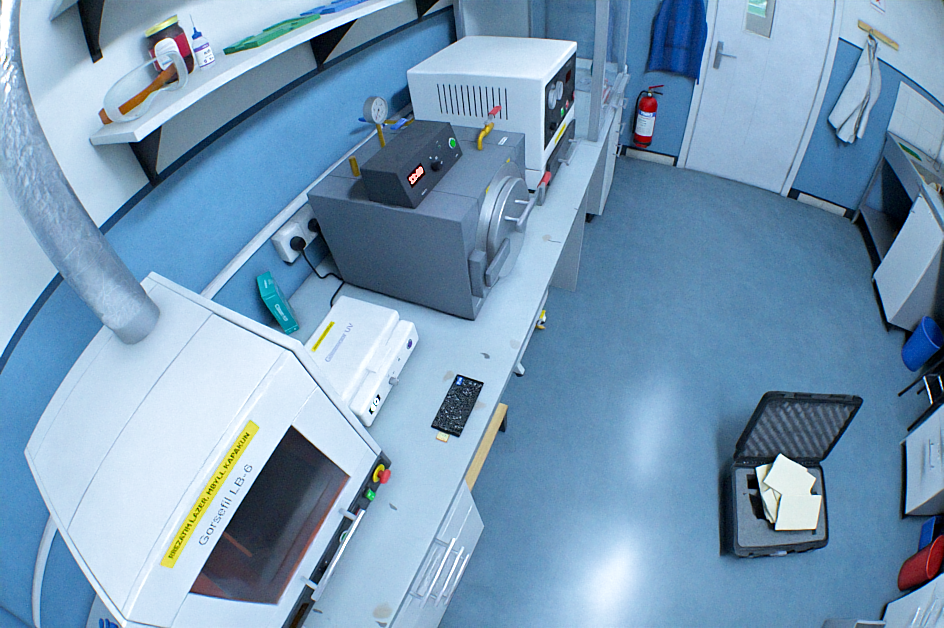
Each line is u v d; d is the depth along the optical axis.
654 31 2.272
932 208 1.300
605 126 1.695
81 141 0.478
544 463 1.642
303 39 0.630
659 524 1.409
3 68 0.138
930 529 0.846
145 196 0.652
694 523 1.385
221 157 0.803
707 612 1.134
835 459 1.411
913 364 1.546
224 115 0.771
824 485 1.246
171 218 0.727
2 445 0.358
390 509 0.742
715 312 2.064
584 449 1.664
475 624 1.235
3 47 0.112
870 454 1.366
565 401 1.824
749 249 2.363
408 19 1.254
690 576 1.247
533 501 1.539
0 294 0.370
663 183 2.891
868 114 1.784
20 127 0.217
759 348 1.879
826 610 0.956
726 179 2.901
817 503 1.145
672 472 1.543
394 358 0.898
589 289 2.253
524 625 1.218
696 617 1.131
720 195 2.761
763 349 1.872
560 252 1.176
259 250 0.996
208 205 0.810
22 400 0.430
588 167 1.469
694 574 1.249
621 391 1.826
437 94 1.157
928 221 1.353
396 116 1.365
